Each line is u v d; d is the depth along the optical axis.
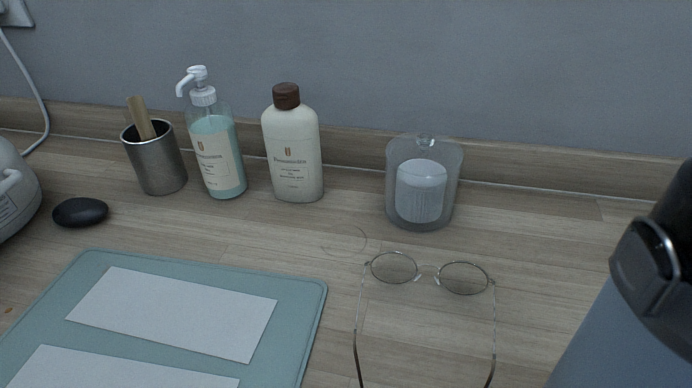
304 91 0.556
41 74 0.650
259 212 0.527
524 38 0.450
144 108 0.477
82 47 0.599
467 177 0.557
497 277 0.432
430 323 0.392
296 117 0.463
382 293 0.421
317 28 0.498
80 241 0.497
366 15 0.475
